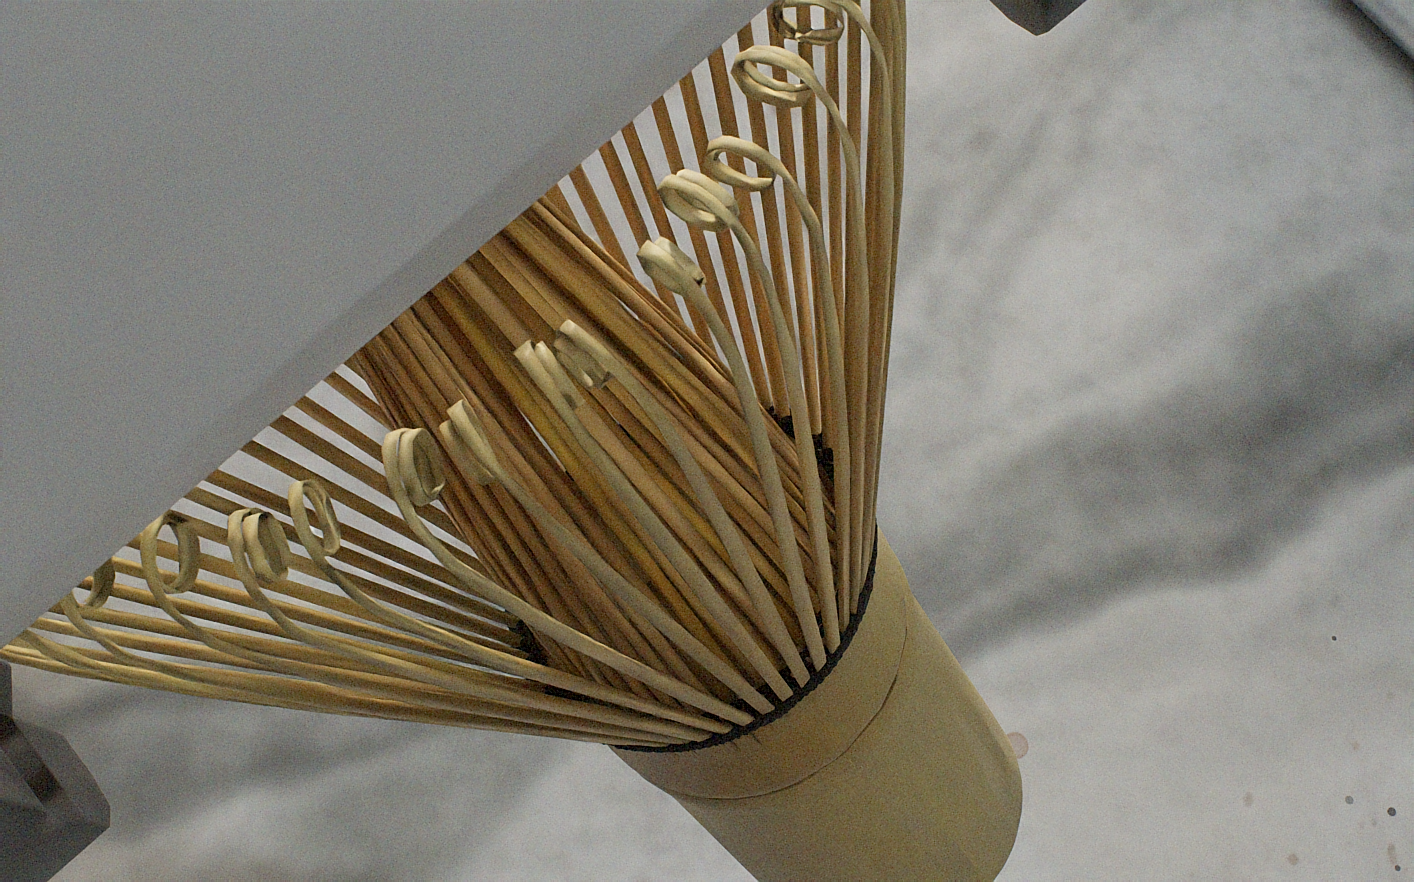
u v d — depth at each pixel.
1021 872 0.276
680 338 0.138
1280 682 0.289
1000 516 0.291
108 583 0.099
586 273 0.142
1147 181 0.311
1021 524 0.291
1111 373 0.300
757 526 0.144
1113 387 0.300
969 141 0.309
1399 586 0.297
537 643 0.159
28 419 0.065
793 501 0.148
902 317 0.298
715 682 0.150
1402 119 0.321
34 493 0.068
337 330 0.073
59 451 0.067
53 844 0.119
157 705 0.266
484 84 0.067
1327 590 0.295
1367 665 0.292
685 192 0.094
